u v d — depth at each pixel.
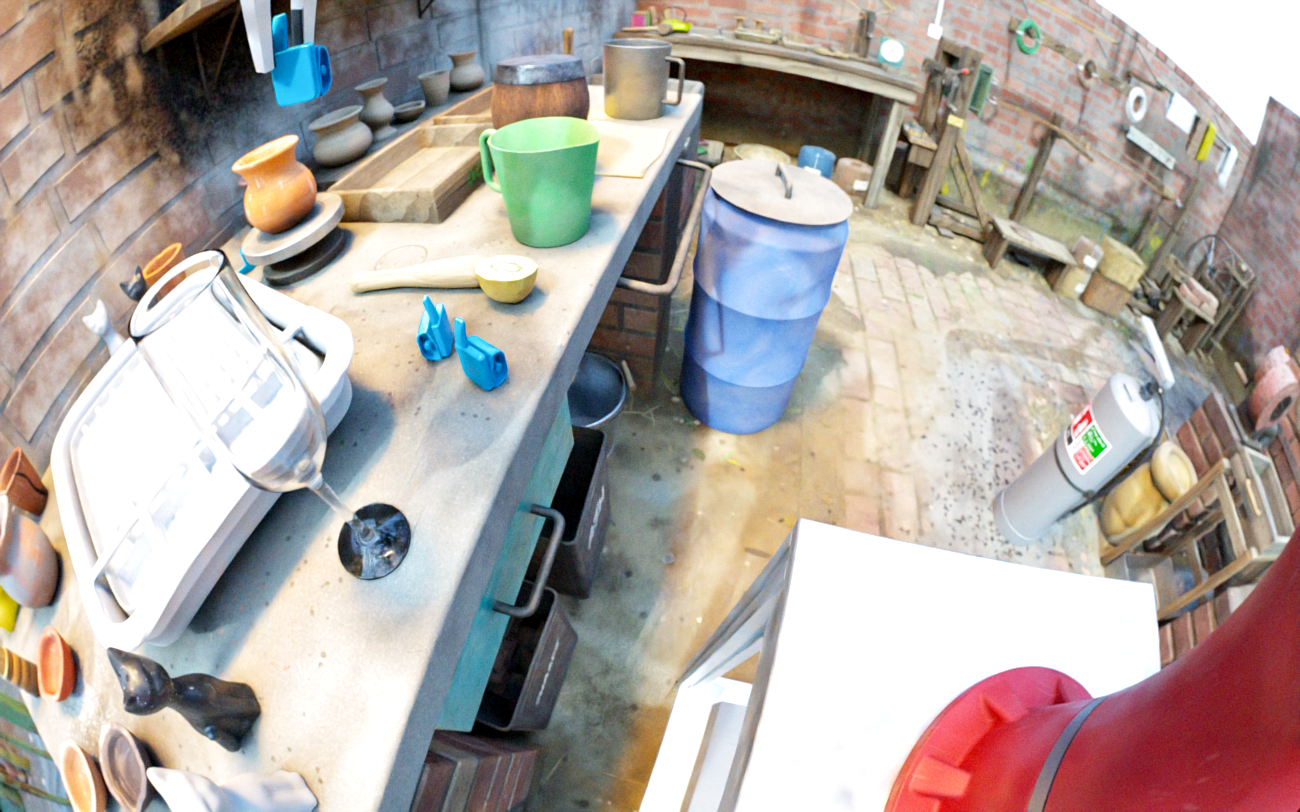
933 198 2.251
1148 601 0.227
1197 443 0.891
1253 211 1.254
